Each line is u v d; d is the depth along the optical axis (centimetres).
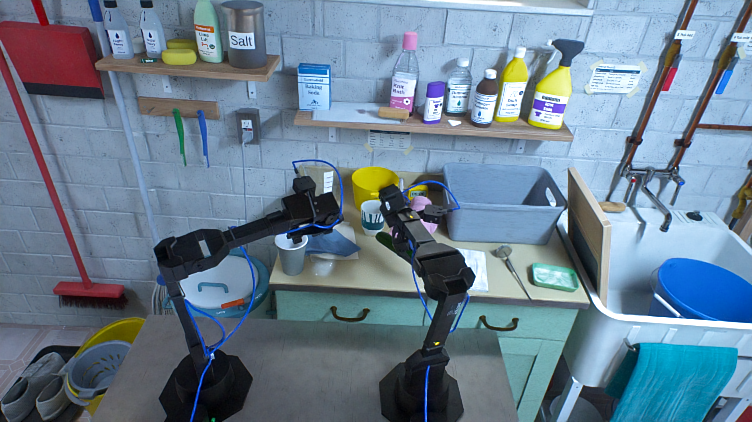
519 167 165.1
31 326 228.4
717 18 145.2
